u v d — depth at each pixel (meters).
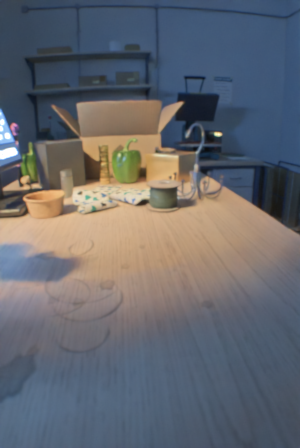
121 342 0.193
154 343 0.192
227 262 0.307
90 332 0.203
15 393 0.147
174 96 2.699
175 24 2.472
